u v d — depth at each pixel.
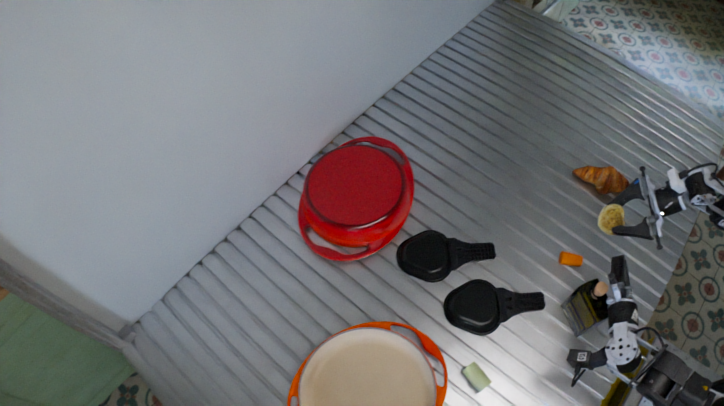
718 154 1.102
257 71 0.857
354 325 0.955
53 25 0.500
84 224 0.725
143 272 0.917
